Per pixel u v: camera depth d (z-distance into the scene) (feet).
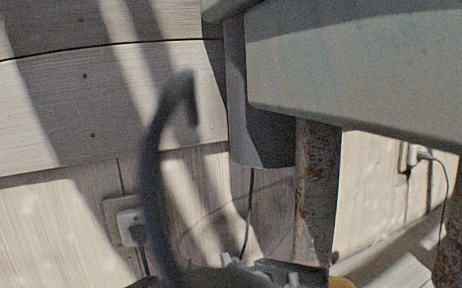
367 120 0.459
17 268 1.078
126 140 1.132
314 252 0.900
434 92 0.330
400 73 0.378
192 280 0.264
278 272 0.509
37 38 0.884
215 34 1.180
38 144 0.978
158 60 1.109
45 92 0.948
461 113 0.296
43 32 0.889
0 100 0.871
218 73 1.229
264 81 0.772
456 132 0.307
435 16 0.299
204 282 0.254
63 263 1.181
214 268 0.304
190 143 1.253
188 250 1.454
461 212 0.402
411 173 2.181
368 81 0.441
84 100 1.023
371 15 0.402
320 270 0.451
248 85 0.868
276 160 1.007
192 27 1.132
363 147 1.831
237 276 0.281
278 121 0.971
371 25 0.408
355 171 1.851
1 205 1.001
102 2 0.957
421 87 0.348
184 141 1.239
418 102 0.358
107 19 0.983
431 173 2.380
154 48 1.090
